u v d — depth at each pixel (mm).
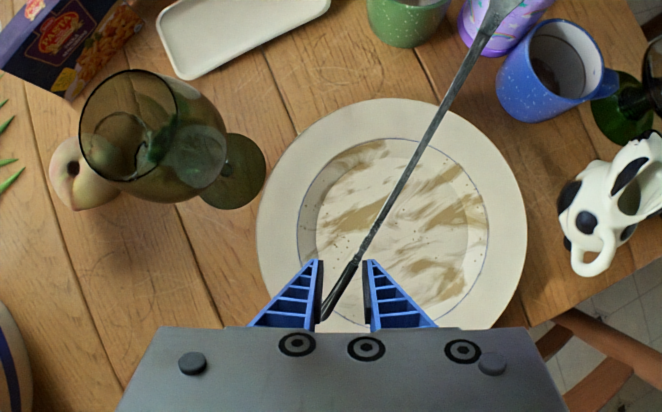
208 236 447
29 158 457
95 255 450
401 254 434
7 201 456
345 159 433
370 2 392
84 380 445
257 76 452
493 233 422
